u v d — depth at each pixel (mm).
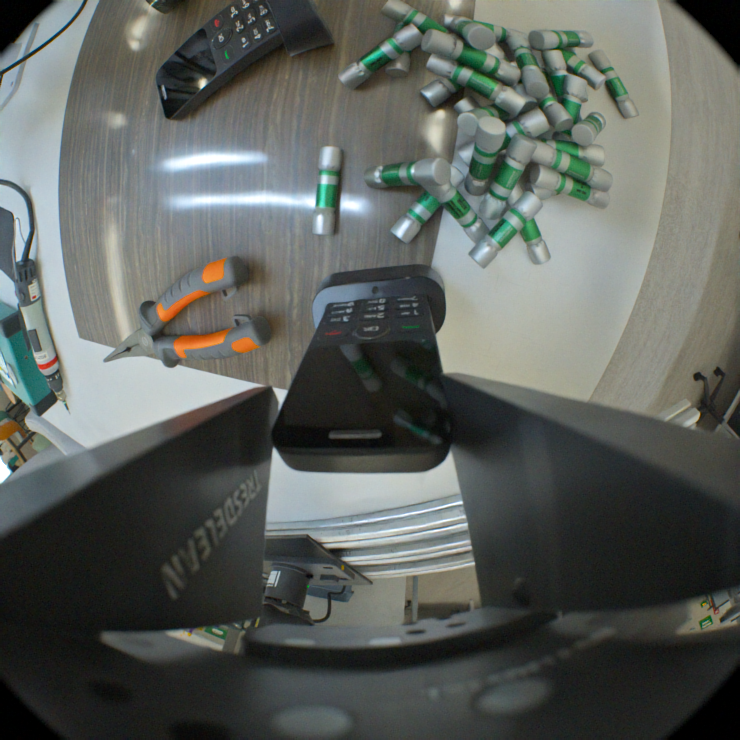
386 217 153
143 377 250
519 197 122
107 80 87
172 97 102
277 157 139
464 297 175
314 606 1560
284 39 76
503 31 69
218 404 65
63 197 146
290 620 260
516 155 99
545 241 147
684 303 764
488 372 200
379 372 102
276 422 89
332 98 117
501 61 73
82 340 239
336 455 76
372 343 119
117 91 97
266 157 139
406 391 92
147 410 277
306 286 181
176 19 67
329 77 109
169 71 89
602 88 78
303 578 332
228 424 59
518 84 85
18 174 118
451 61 79
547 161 101
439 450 73
